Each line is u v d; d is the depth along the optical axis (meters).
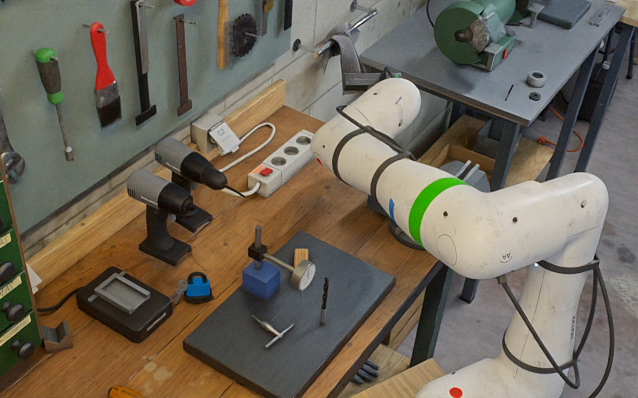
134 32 1.623
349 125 1.560
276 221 1.956
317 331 1.657
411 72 2.593
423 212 1.288
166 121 1.863
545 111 3.743
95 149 1.695
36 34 1.436
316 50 2.396
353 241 1.921
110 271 1.740
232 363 1.584
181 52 1.775
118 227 1.891
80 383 1.575
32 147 1.539
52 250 1.726
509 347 1.502
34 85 1.480
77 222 1.791
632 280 3.170
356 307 1.712
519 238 1.221
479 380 1.488
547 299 1.400
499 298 3.053
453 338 2.894
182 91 1.835
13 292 1.384
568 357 1.483
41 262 1.712
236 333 1.640
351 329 1.668
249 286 1.710
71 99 1.575
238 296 1.714
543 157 3.428
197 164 1.733
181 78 1.813
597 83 3.824
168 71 1.795
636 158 3.771
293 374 1.573
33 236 1.689
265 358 1.598
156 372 1.605
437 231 1.256
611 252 3.282
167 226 1.918
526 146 3.479
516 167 3.365
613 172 3.680
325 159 1.562
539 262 1.367
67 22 1.486
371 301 1.728
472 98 2.505
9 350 1.437
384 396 1.755
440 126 3.675
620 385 2.785
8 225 1.309
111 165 1.760
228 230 1.922
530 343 1.458
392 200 1.361
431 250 1.290
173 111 1.870
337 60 2.538
